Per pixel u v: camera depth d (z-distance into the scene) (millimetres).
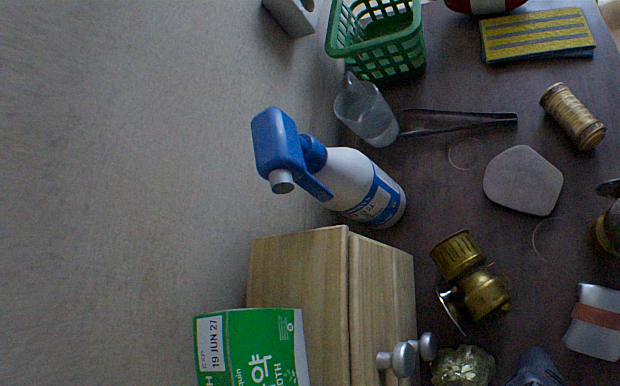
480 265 321
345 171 275
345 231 237
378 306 256
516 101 425
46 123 102
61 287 100
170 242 182
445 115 434
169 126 187
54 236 100
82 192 112
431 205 393
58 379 97
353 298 223
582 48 425
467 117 427
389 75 447
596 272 340
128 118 146
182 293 185
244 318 166
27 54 101
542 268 350
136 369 127
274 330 187
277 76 328
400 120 442
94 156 120
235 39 259
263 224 286
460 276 312
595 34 445
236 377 145
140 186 160
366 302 237
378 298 259
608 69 422
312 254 233
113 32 126
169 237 182
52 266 99
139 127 158
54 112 104
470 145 413
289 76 351
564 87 375
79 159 111
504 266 357
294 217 336
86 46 115
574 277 342
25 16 103
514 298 344
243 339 160
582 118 356
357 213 315
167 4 164
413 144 426
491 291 303
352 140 444
